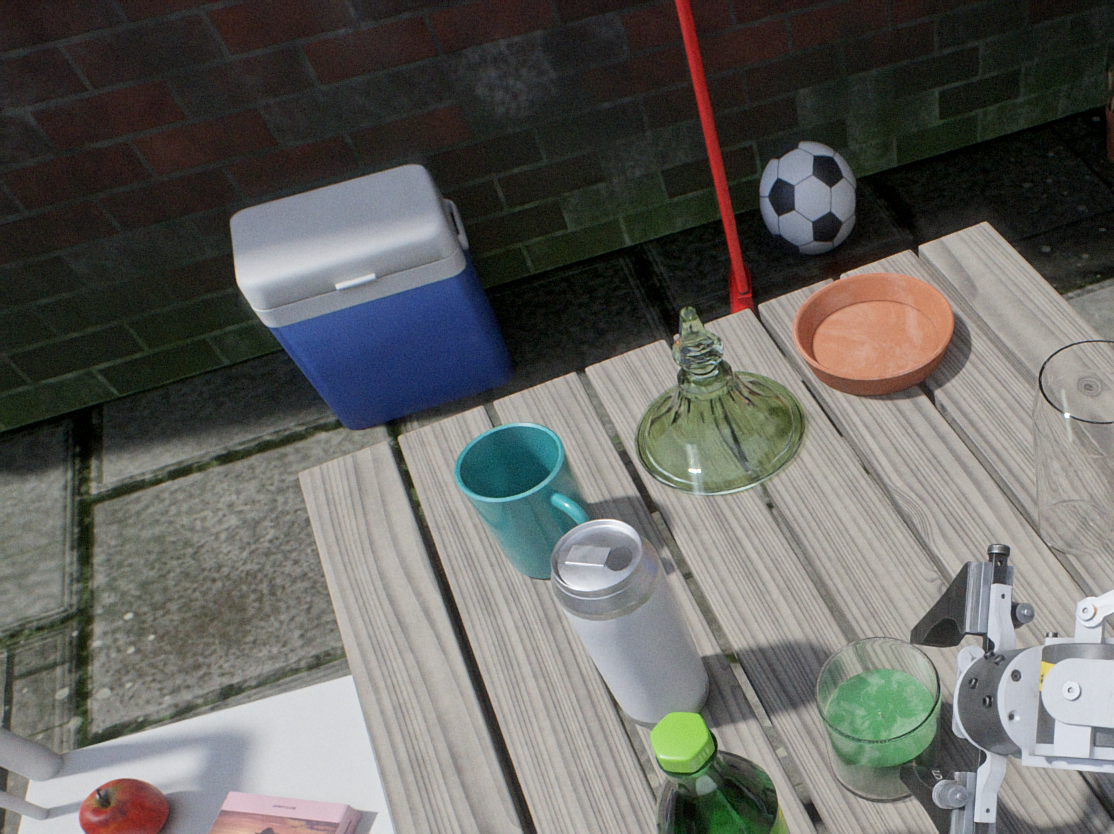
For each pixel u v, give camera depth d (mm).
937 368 870
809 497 797
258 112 1714
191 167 1738
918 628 598
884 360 868
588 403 869
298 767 995
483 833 654
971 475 801
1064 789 650
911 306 904
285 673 1620
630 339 2016
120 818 915
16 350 1857
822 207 1976
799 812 651
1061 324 893
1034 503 782
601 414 1903
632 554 560
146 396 1996
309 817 935
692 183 2129
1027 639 714
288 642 1650
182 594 1716
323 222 1699
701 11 1868
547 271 2173
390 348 1803
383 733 699
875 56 2070
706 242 2177
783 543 773
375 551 790
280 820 935
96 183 1701
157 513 1822
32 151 1631
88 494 1862
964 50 2138
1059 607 728
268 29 1629
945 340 846
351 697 1036
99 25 1541
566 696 708
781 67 2010
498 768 680
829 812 649
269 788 983
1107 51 2277
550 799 665
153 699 1602
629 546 563
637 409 862
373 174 1771
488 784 673
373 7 1662
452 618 762
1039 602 731
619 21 1826
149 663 1641
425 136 1848
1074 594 733
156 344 1949
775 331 912
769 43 1964
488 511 694
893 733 617
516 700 708
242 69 1657
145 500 1841
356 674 727
